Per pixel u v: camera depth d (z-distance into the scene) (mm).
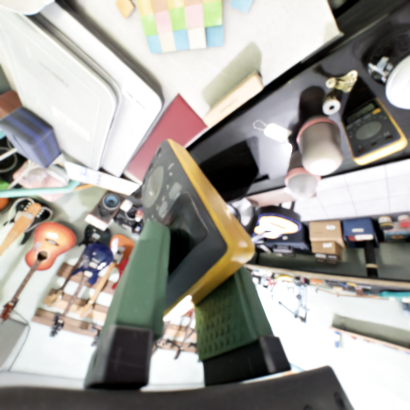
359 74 230
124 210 1924
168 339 2094
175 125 460
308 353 1668
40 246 1340
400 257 1542
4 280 1224
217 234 58
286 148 409
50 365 1282
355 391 1223
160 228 66
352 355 1393
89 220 1619
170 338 2154
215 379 55
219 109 324
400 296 1150
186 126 449
